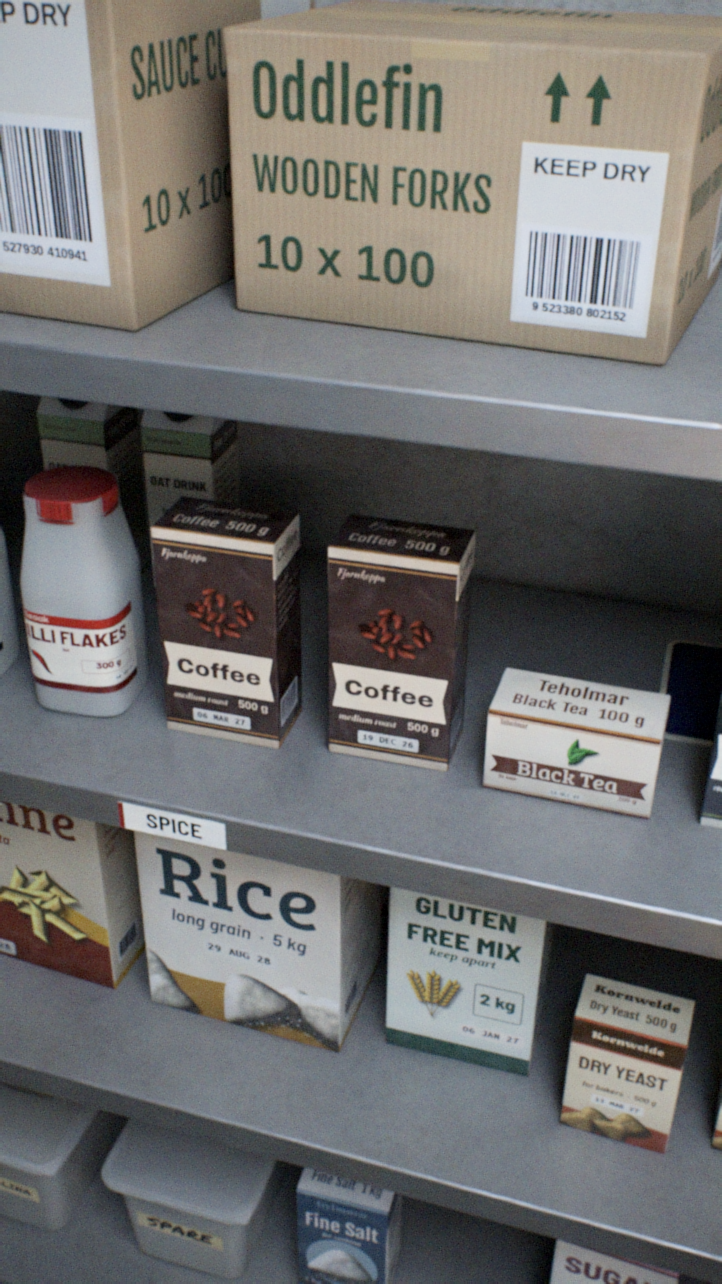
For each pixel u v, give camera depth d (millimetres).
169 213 853
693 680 1146
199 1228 1386
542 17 866
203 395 806
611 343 802
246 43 798
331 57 783
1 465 1448
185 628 1021
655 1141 1138
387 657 991
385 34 771
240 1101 1189
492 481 1274
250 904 1175
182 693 1056
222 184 911
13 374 841
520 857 943
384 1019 1275
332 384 775
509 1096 1196
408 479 1301
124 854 1264
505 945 1139
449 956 1166
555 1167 1131
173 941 1235
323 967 1185
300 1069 1221
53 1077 1217
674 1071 1089
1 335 842
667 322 782
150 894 1213
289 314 876
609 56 723
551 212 777
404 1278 1442
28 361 833
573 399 748
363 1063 1228
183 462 1175
